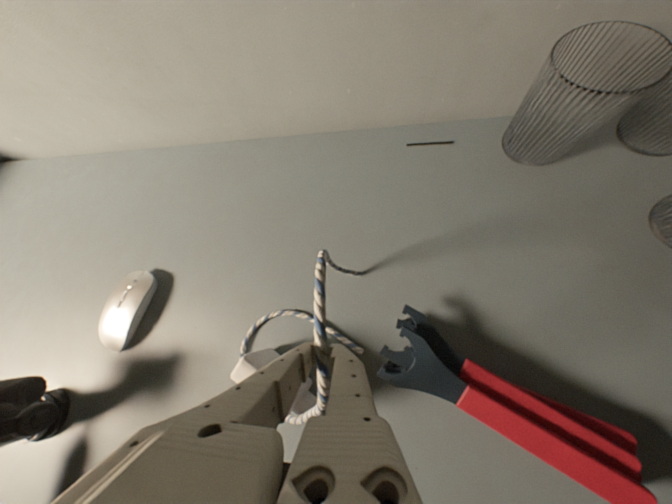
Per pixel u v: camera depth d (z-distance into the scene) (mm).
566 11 203
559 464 164
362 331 248
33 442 280
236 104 318
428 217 272
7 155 474
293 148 343
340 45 241
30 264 373
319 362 101
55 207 404
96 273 341
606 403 194
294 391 86
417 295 248
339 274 271
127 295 290
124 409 271
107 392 281
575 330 213
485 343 223
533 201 255
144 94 314
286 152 343
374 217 285
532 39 224
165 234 339
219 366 265
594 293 219
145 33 243
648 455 181
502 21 213
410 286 252
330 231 290
